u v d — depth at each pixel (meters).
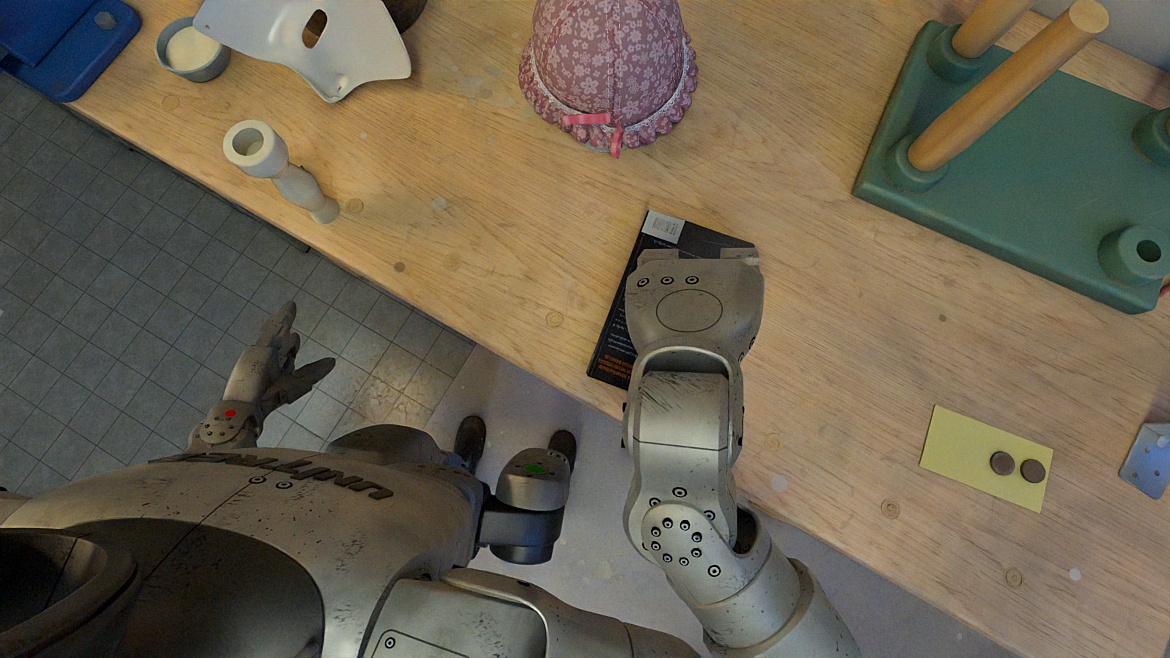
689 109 0.568
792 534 1.314
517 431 1.361
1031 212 0.519
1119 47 0.590
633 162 0.554
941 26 0.562
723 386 0.248
